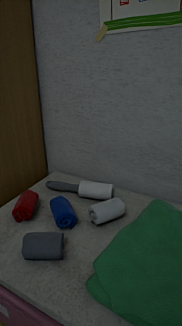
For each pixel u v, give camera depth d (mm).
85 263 503
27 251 488
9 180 771
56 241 494
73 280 465
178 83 587
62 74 751
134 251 501
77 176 860
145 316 389
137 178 751
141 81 632
